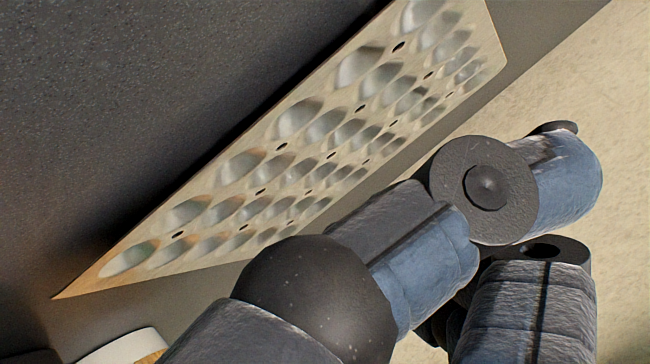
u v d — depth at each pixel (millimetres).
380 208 88
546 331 87
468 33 238
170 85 152
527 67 394
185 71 151
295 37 170
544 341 84
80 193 172
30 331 246
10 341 242
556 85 398
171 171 196
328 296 77
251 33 154
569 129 104
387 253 83
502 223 90
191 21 135
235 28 148
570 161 98
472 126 425
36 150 142
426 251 84
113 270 224
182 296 354
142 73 141
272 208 292
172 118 167
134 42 130
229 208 246
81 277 205
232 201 244
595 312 96
